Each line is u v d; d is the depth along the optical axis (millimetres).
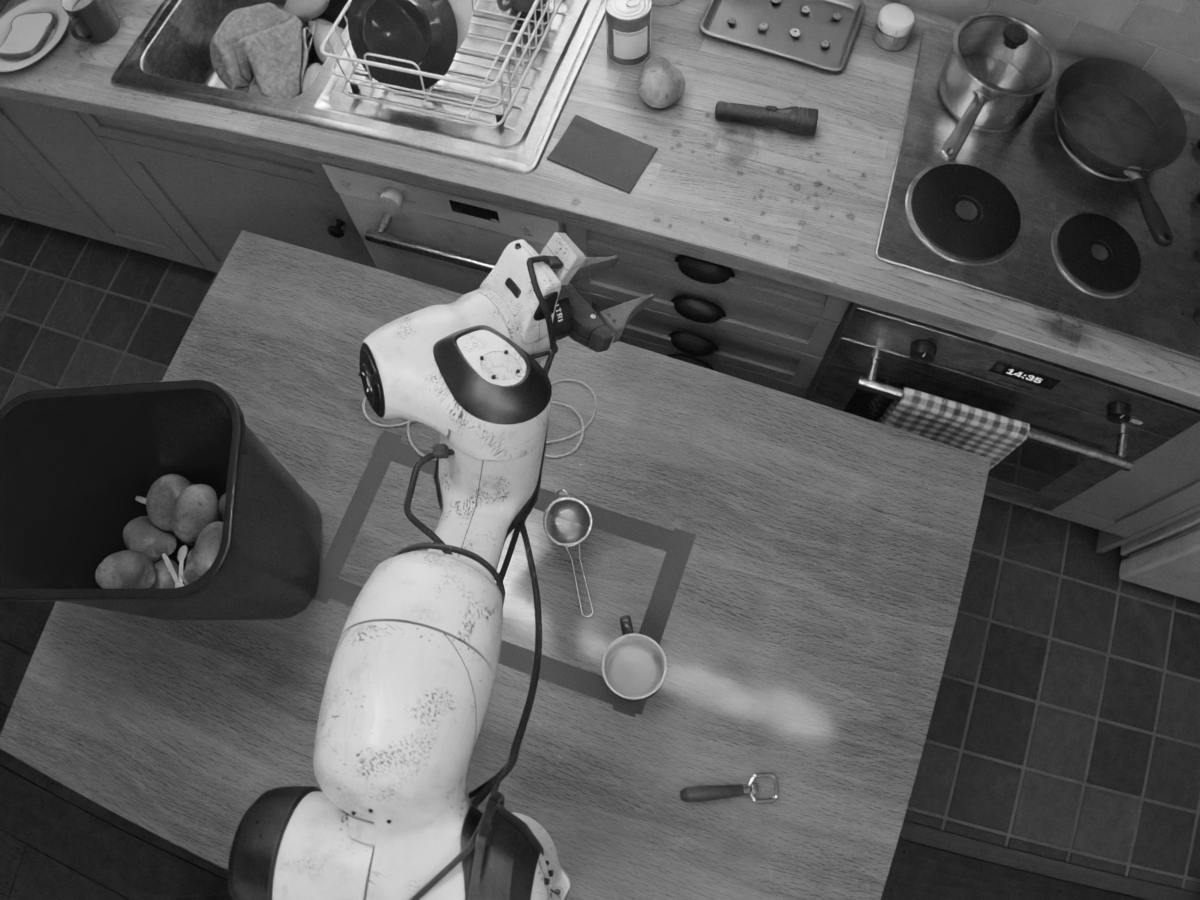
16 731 1210
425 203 1495
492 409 711
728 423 1351
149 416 1039
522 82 1393
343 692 521
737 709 1213
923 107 1384
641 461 1334
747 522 1300
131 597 895
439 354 738
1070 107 1369
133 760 1198
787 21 1453
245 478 988
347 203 1589
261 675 1238
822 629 1247
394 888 507
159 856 1866
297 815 539
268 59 1568
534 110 1404
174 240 2063
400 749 498
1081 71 1361
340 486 1330
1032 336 1253
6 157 1903
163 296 2341
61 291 2361
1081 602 2020
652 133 1379
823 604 1258
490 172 1361
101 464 1155
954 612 1249
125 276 2367
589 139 1375
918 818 1873
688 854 1151
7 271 2390
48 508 1064
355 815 514
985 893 1814
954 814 1873
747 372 1764
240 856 518
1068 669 1970
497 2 1403
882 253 1294
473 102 1318
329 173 1494
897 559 1277
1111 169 1306
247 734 1211
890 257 1292
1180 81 1386
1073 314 1258
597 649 1245
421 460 744
